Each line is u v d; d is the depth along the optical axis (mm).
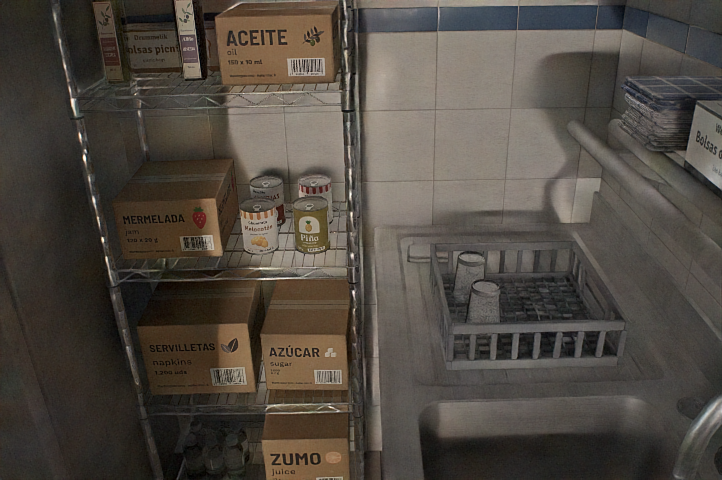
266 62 1305
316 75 1315
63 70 1244
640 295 1463
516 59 1627
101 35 1306
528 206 1811
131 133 1714
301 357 1624
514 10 1573
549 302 1434
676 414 1103
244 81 1325
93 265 1512
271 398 1889
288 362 1633
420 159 1748
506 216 1825
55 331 1317
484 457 1208
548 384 1188
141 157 1746
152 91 1663
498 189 1788
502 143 1728
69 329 1380
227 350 1606
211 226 1464
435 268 1399
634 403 1153
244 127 1708
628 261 1551
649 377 1207
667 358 1248
